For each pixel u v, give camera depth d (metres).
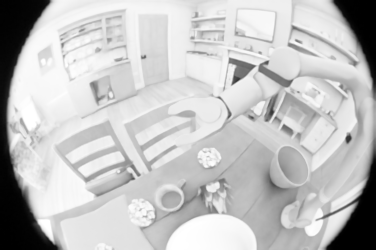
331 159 0.589
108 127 0.403
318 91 0.930
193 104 0.223
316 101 1.010
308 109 1.345
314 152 1.114
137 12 1.497
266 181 0.354
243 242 0.142
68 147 0.297
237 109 0.207
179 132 1.589
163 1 1.610
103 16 0.994
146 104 2.137
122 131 1.533
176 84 2.965
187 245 0.156
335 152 0.555
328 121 0.806
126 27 1.609
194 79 3.337
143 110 1.975
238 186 0.352
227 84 2.385
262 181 0.356
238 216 0.262
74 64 1.182
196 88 2.791
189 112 0.253
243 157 0.454
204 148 0.479
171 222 0.251
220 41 2.194
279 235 0.162
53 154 0.883
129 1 1.193
